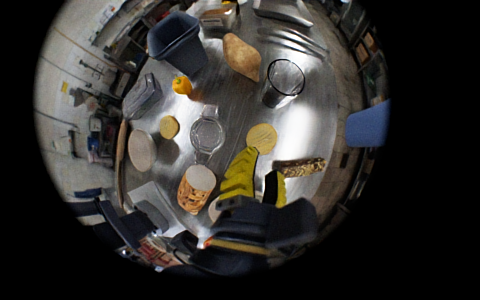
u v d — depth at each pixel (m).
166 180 0.227
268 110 0.208
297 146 0.161
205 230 0.136
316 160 0.115
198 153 0.227
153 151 0.212
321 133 0.143
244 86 0.241
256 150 0.107
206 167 0.211
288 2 0.289
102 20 0.758
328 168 0.453
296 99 0.190
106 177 1.006
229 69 0.268
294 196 0.116
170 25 0.269
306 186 0.113
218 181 0.192
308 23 0.190
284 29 0.231
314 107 0.167
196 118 0.256
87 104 0.894
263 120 0.205
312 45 0.179
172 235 0.126
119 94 1.486
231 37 0.195
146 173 0.253
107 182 0.910
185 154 0.236
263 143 0.179
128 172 0.280
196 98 0.273
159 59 0.184
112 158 1.472
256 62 0.190
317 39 0.196
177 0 2.028
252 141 0.189
